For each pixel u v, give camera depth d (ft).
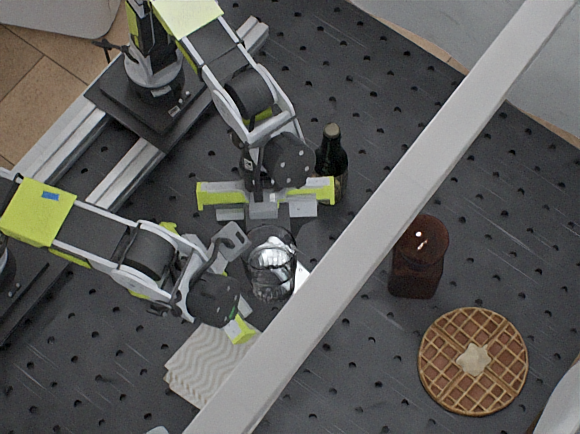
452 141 2.880
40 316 5.749
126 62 5.830
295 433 5.499
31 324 5.733
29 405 5.569
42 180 5.898
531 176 6.007
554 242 5.859
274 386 2.643
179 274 4.194
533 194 5.966
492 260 5.827
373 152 6.074
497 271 5.803
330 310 2.712
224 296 4.146
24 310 5.603
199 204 4.879
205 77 4.526
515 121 6.135
